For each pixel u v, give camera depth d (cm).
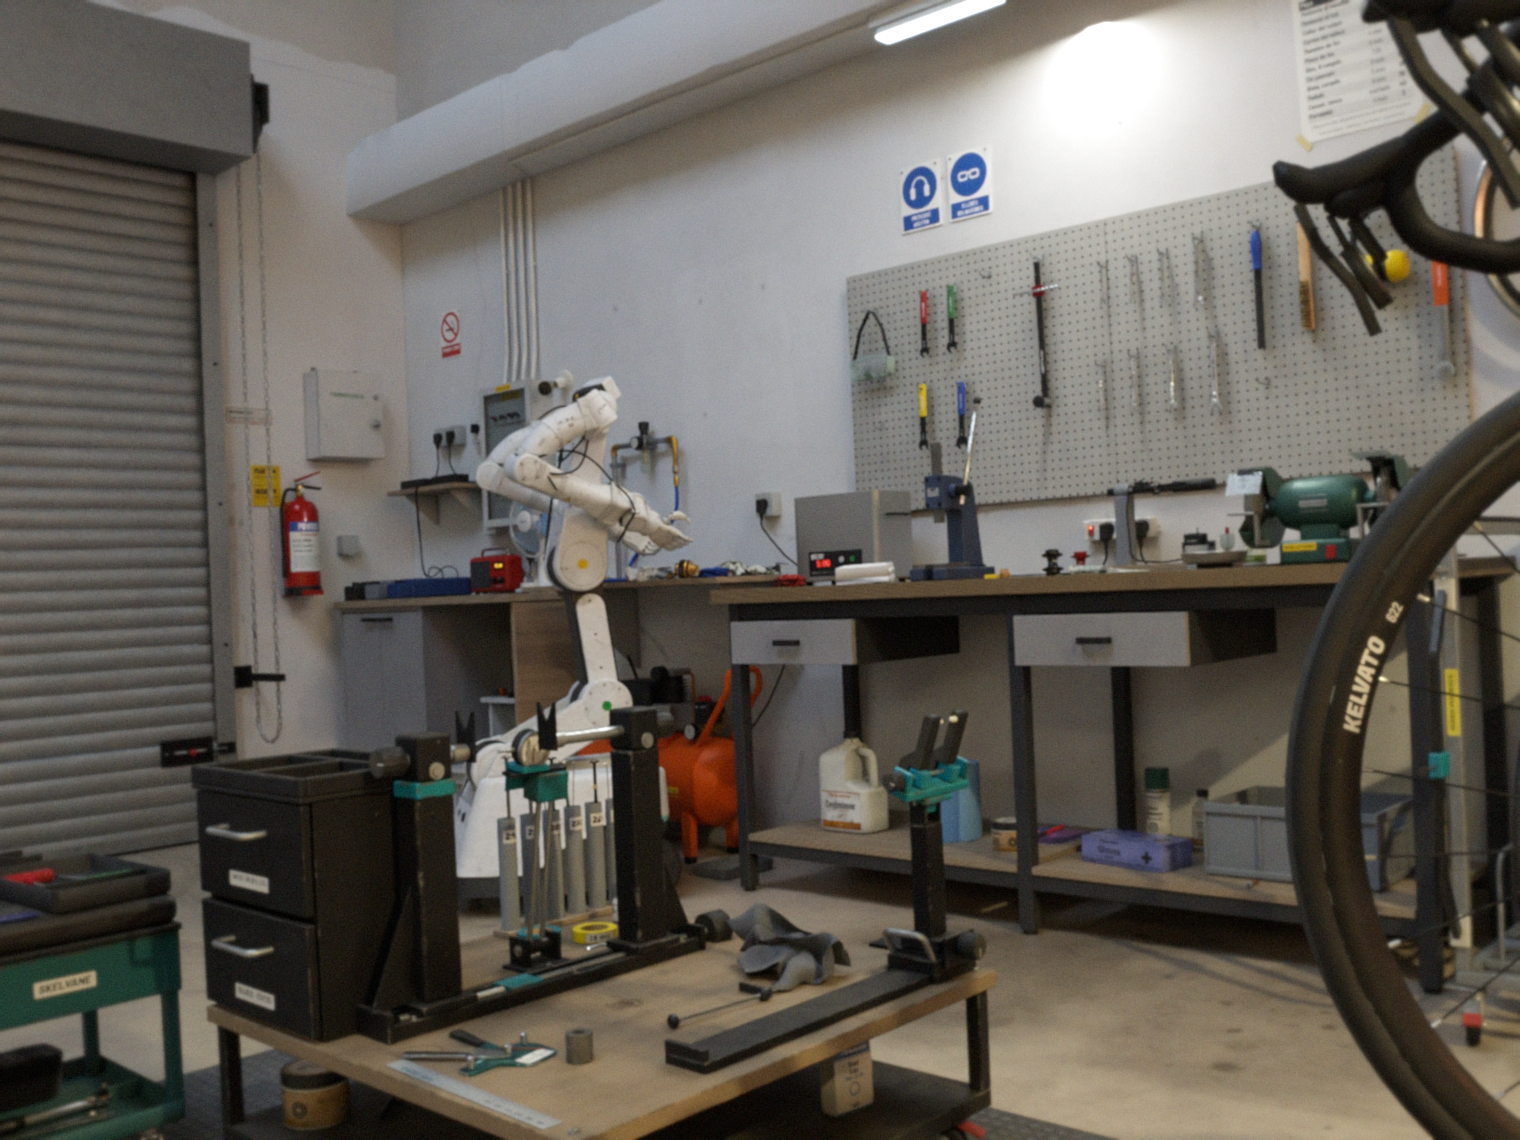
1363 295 118.6
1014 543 412.0
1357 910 98.4
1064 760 402.3
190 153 521.0
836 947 206.0
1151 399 378.6
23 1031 296.1
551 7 549.7
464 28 588.9
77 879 229.0
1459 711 251.0
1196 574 308.2
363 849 190.4
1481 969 255.8
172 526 537.1
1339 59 343.8
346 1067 178.2
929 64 428.0
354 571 600.6
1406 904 286.8
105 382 520.5
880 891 401.5
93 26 486.0
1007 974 311.3
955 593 351.9
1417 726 280.7
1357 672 98.3
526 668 507.4
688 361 502.2
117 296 525.8
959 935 203.1
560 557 408.2
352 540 594.8
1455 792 251.7
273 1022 190.9
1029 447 405.0
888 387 438.9
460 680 554.7
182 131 509.2
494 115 530.6
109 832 512.1
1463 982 251.2
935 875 205.6
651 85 471.8
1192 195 371.5
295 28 588.3
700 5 455.4
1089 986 299.0
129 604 522.6
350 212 600.8
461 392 595.5
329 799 186.6
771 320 474.7
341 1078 203.4
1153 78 378.1
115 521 520.6
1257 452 358.9
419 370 616.4
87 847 505.0
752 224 479.6
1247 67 360.1
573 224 543.4
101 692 513.1
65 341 511.3
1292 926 339.7
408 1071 172.2
